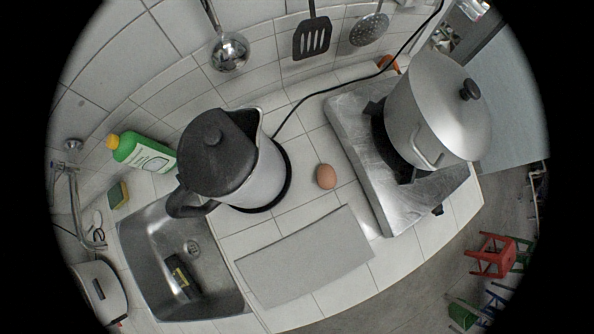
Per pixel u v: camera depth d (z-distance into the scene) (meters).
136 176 0.435
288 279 0.377
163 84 0.265
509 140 0.688
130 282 0.363
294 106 0.464
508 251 0.682
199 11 0.186
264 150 0.245
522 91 0.464
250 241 0.401
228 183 0.207
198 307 0.438
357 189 0.421
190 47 0.240
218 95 0.383
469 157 0.190
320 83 0.477
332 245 0.391
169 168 0.417
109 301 0.252
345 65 0.480
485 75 0.708
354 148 0.368
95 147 0.259
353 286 0.374
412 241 0.391
